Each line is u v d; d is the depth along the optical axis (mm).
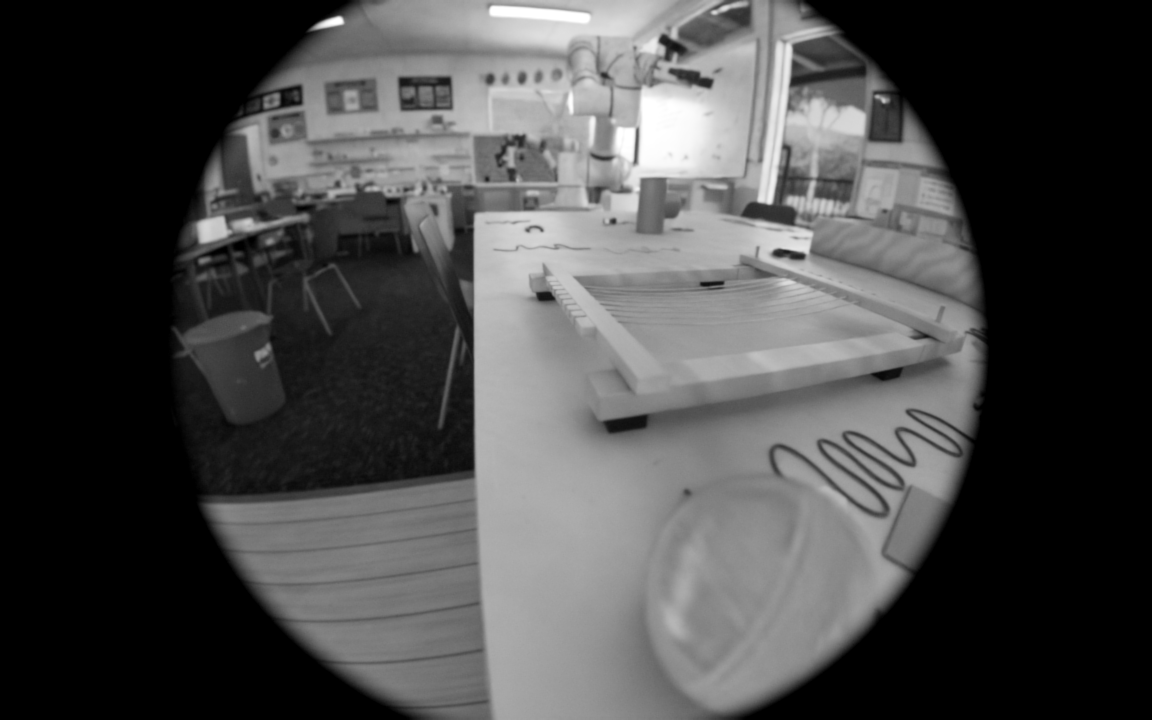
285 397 1384
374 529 872
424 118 5515
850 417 224
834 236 744
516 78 5601
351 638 618
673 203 992
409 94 5302
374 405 1380
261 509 885
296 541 811
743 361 233
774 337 345
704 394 214
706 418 226
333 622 642
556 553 141
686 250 772
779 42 2463
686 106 3820
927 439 196
